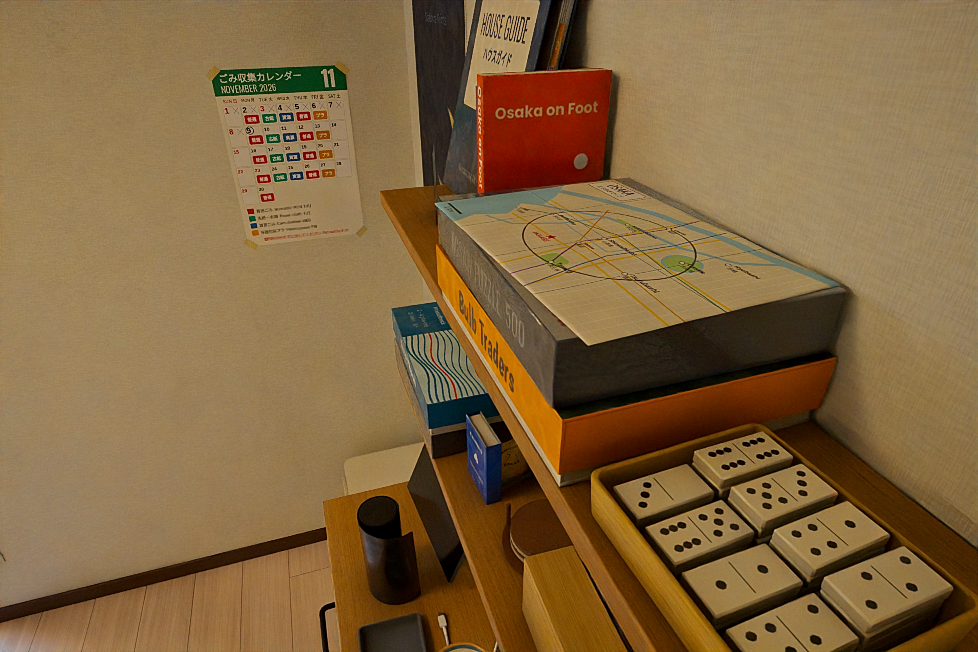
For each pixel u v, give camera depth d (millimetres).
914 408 333
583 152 586
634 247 410
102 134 1313
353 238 1609
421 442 1955
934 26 290
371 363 1815
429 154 1375
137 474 1741
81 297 1460
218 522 1916
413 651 908
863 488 346
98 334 1515
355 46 1390
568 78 546
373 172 1542
